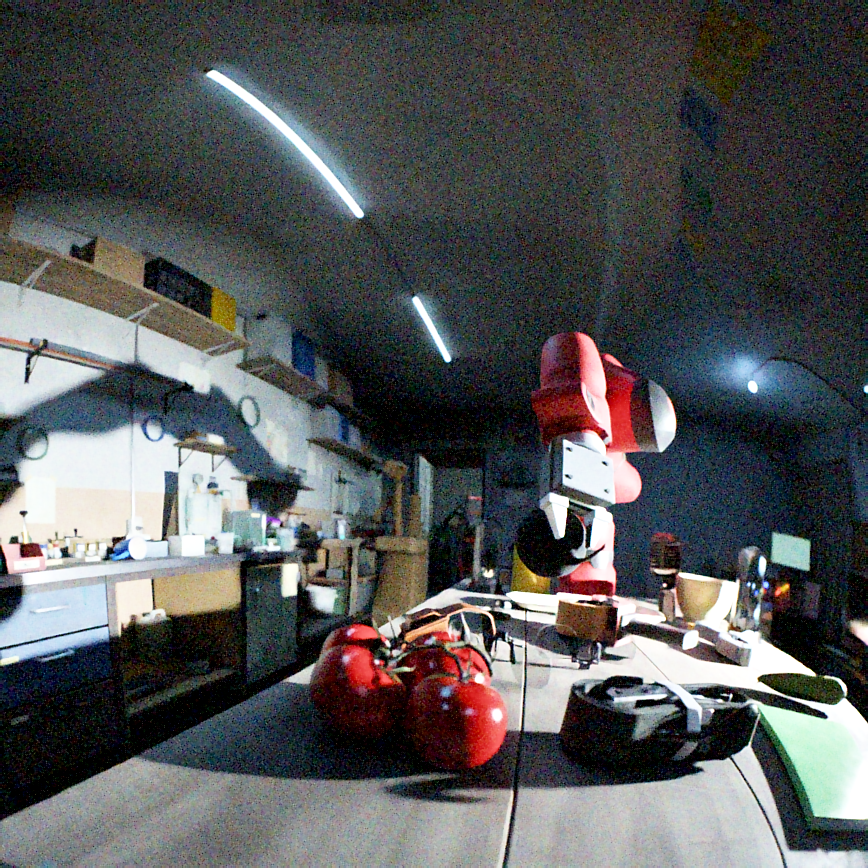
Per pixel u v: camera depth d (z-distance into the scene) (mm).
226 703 2195
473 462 8630
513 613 735
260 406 2919
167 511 2346
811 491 1645
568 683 362
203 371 2379
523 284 1804
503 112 511
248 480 2796
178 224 1550
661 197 426
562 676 383
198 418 2424
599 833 156
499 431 4424
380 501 5278
